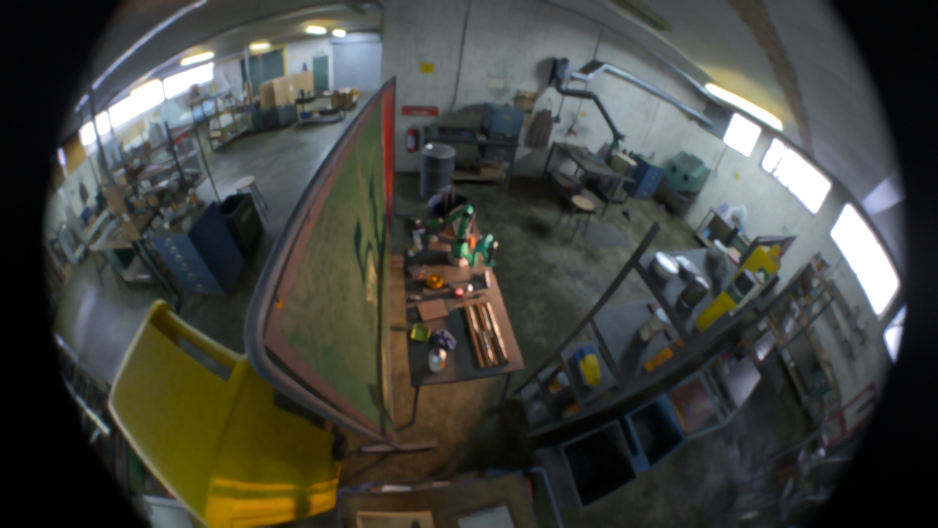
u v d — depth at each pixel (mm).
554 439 1575
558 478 1068
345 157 728
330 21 5052
